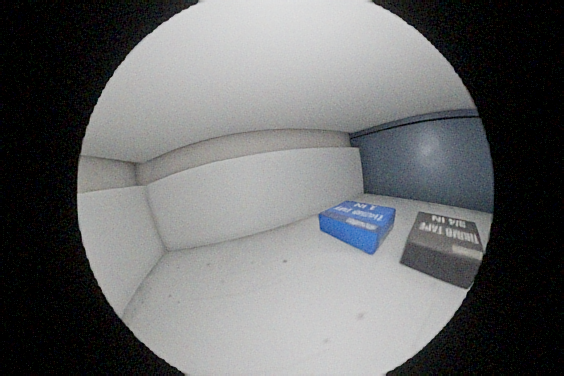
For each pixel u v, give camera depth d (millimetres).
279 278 91
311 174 224
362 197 265
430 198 112
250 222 192
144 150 82
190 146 162
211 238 169
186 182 147
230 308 56
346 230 116
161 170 142
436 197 98
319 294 65
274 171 198
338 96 103
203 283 79
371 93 84
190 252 137
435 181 97
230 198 177
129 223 60
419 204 129
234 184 177
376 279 59
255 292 75
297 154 210
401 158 167
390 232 106
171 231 138
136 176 111
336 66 53
